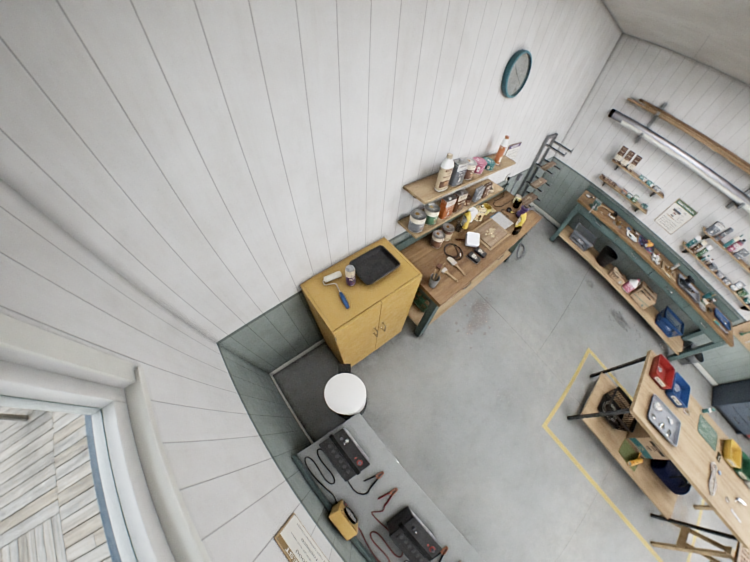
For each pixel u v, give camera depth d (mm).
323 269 1509
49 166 314
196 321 1064
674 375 1297
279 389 2082
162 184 563
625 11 908
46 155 298
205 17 337
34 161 285
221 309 1139
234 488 580
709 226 1560
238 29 398
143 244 635
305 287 1442
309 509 899
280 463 1025
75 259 430
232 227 866
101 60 270
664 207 1983
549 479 1659
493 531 1449
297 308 1638
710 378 2011
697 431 1081
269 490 749
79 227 445
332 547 772
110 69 292
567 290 2868
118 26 250
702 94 1160
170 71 378
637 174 2090
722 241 1532
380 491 1167
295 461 1192
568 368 2274
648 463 1464
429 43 720
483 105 1214
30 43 173
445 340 2459
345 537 883
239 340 1439
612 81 1777
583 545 1278
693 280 1803
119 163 435
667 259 2163
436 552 844
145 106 394
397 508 1111
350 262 1503
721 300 1707
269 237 1040
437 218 1669
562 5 823
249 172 750
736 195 1225
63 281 367
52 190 345
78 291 406
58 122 282
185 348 875
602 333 2514
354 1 480
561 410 2024
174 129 483
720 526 1075
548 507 1516
